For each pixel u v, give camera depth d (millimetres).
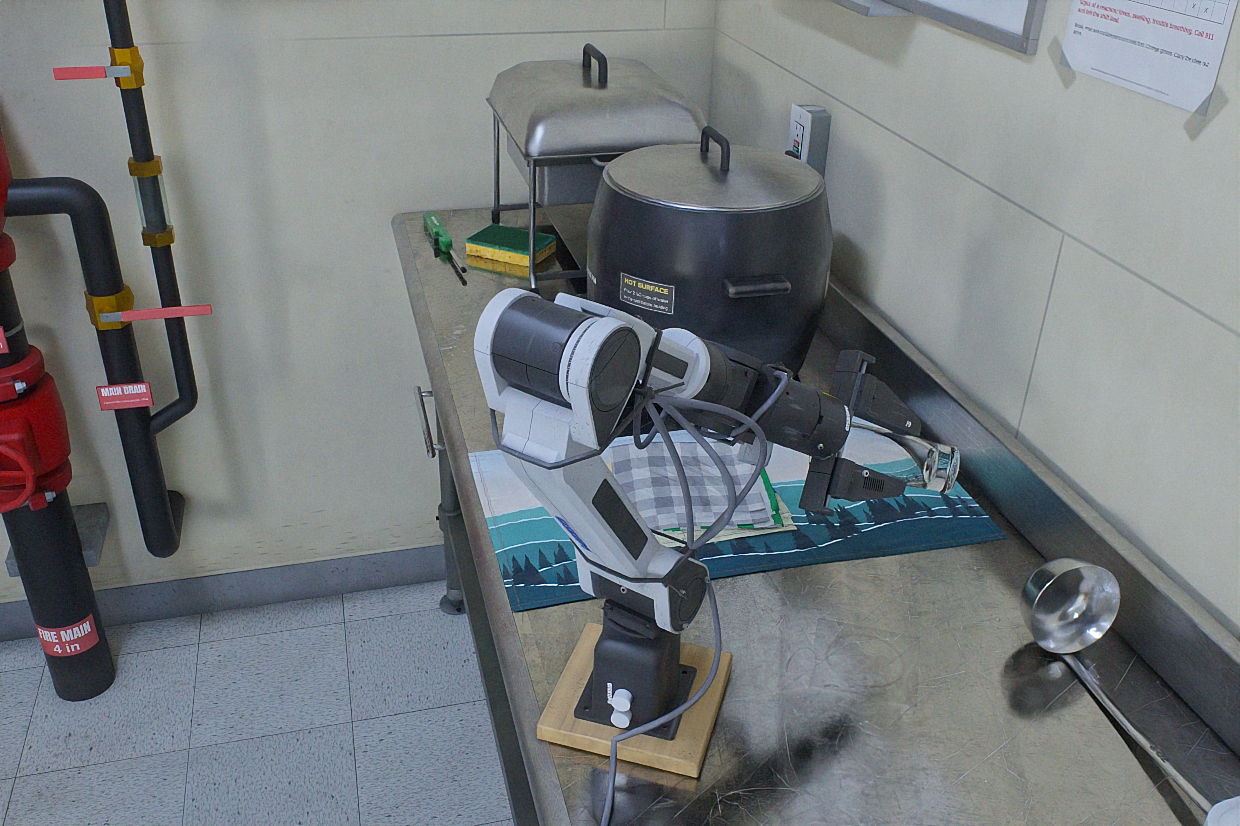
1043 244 1201
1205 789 922
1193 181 983
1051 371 1211
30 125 1881
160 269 1872
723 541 1209
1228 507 983
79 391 2129
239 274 2099
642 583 872
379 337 2235
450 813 1987
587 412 683
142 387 1945
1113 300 1102
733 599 1125
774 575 1161
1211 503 1003
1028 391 1256
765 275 1354
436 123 2057
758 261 1346
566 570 1158
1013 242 1253
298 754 2098
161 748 2102
